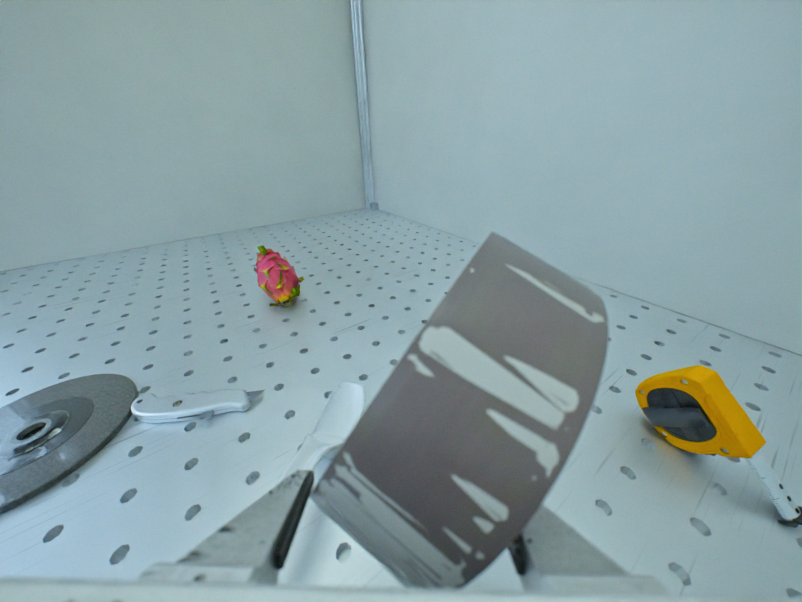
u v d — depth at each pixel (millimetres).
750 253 399
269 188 1006
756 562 208
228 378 382
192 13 738
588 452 281
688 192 432
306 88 947
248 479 273
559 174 577
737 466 266
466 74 682
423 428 68
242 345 443
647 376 365
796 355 390
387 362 401
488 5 591
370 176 1180
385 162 1078
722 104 380
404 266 689
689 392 260
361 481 74
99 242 815
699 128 403
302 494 90
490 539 65
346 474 75
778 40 332
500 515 64
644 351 405
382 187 1149
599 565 67
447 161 817
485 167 717
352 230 963
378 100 998
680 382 265
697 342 419
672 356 395
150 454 292
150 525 238
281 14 837
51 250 768
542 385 69
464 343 72
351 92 1030
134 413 320
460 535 67
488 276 83
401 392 70
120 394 354
